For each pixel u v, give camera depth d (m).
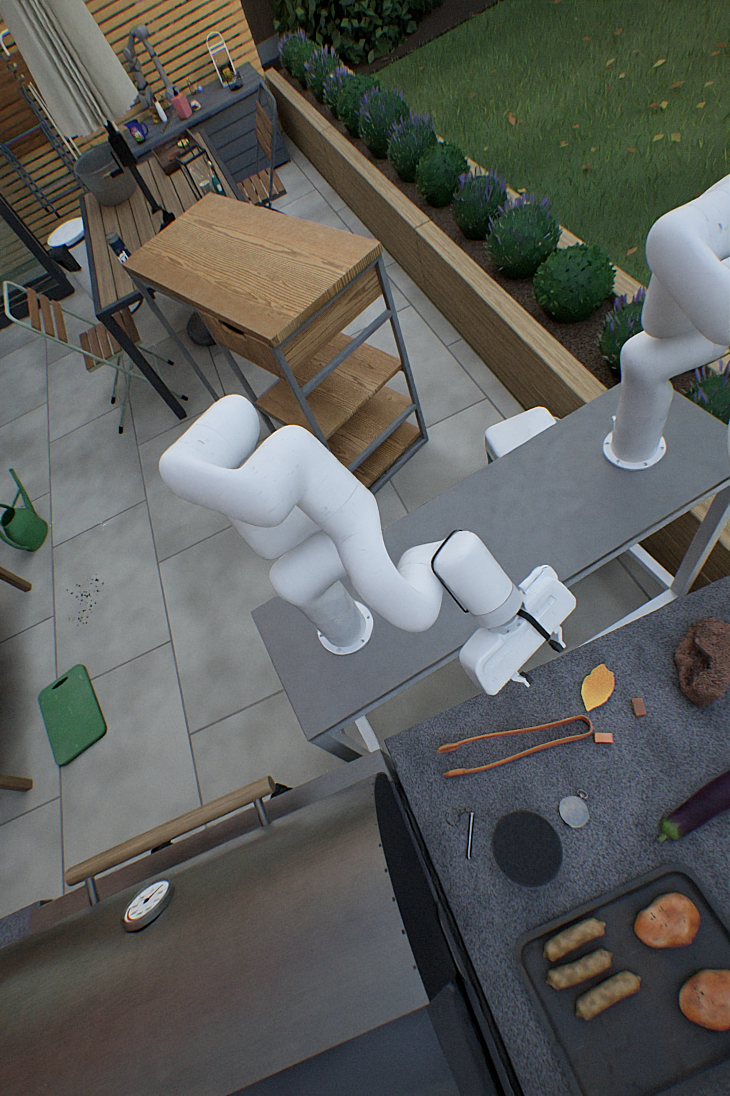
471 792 0.934
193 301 1.866
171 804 2.015
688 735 0.881
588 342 2.073
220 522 2.653
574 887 0.827
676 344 0.920
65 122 2.481
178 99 3.921
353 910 0.643
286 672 1.168
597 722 0.930
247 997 0.623
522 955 0.797
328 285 1.670
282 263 1.812
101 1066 0.633
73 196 4.602
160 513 2.809
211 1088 0.590
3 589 2.876
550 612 0.799
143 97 4.136
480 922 0.839
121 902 0.834
